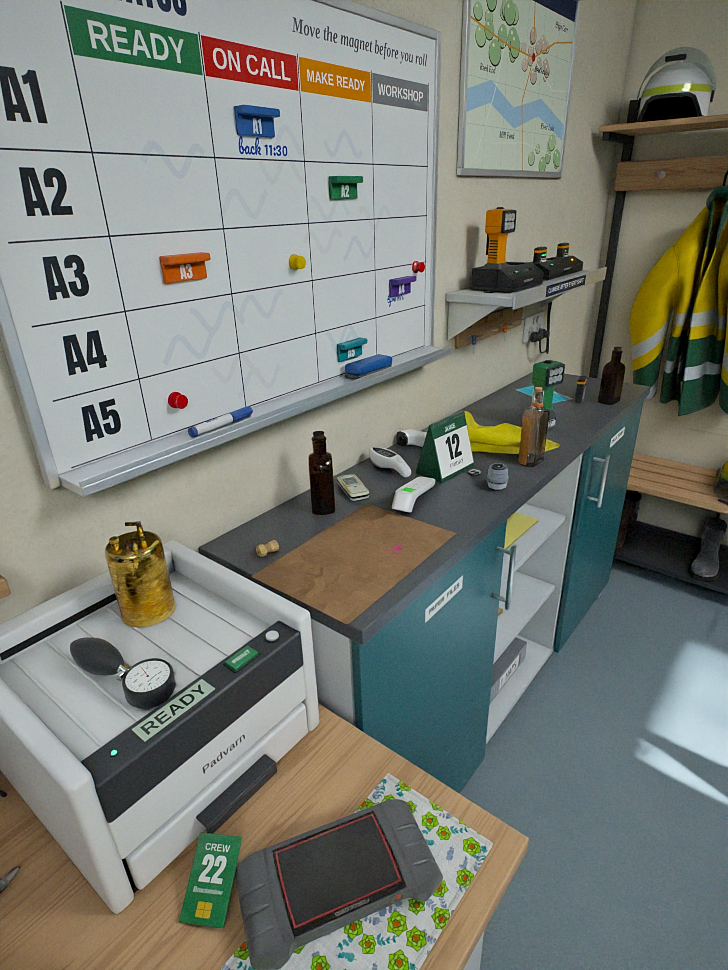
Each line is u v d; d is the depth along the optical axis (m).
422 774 0.850
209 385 1.024
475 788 1.631
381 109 1.179
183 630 0.861
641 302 2.196
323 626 0.956
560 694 1.930
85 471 0.865
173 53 0.826
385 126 1.200
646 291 2.169
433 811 0.797
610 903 1.358
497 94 1.504
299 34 0.981
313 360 1.214
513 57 1.517
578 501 1.728
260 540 1.136
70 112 0.744
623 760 1.699
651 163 2.153
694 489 2.268
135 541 0.816
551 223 1.975
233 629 0.860
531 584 1.882
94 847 0.632
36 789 0.707
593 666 2.040
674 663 2.044
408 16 1.192
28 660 0.812
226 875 0.699
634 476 2.393
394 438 1.562
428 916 0.680
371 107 1.155
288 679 0.832
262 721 0.810
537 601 1.802
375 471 1.411
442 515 1.207
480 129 1.485
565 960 1.259
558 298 2.193
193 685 0.735
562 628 1.937
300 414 1.250
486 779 1.655
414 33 1.196
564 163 1.934
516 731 1.801
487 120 1.499
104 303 0.842
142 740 0.661
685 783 1.628
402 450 1.524
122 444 0.922
